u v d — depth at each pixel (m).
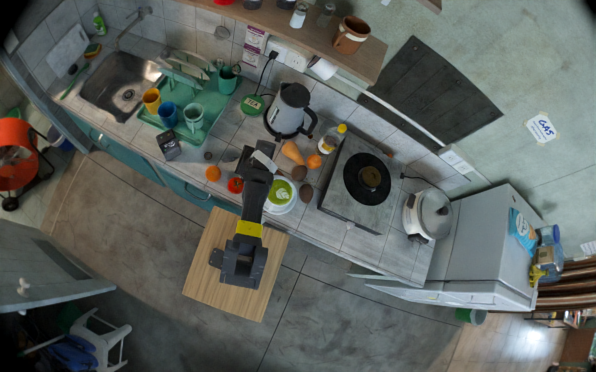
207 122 1.035
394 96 0.925
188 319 1.492
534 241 0.848
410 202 1.100
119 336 1.136
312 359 1.656
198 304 1.542
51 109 0.910
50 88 0.805
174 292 1.512
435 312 2.044
